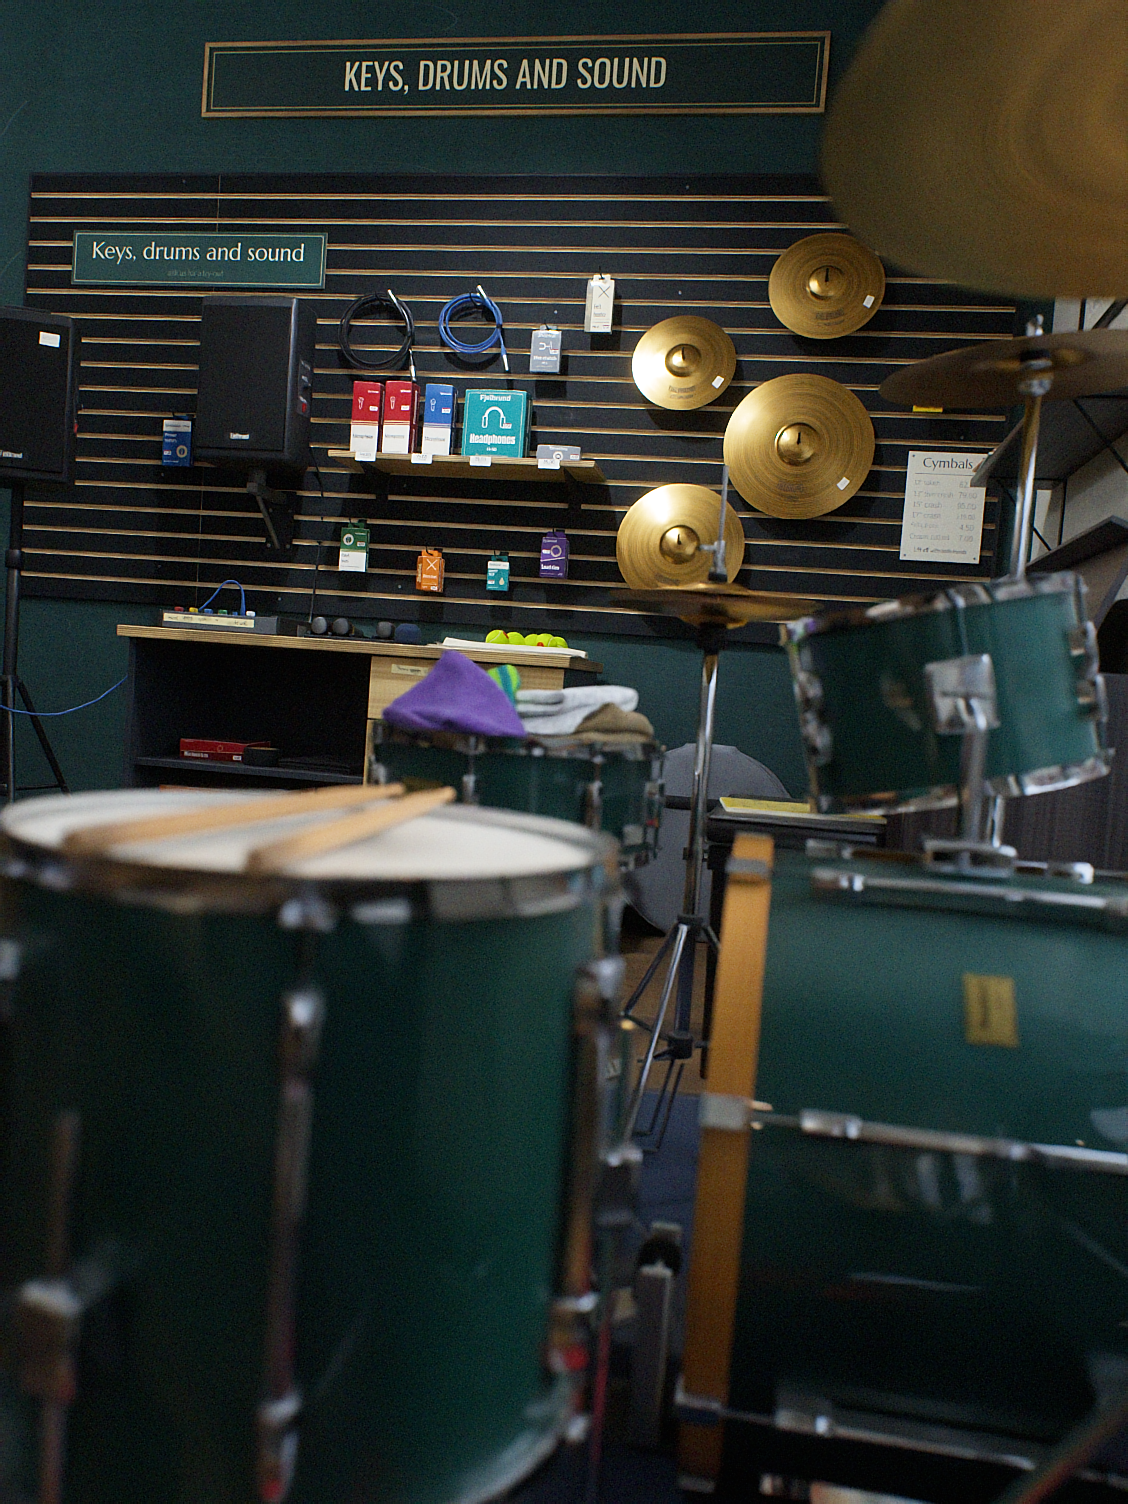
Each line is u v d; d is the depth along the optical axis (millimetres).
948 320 3493
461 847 769
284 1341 570
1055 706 1215
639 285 3640
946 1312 885
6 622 3565
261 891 568
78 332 3512
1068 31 520
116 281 3920
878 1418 910
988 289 778
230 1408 587
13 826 719
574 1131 693
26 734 4074
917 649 1205
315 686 3822
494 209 3706
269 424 3522
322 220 3807
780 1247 905
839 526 3570
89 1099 594
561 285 3681
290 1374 574
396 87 3747
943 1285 885
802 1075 932
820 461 3523
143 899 570
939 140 601
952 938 1004
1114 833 2091
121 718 4012
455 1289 623
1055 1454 625
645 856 1528
